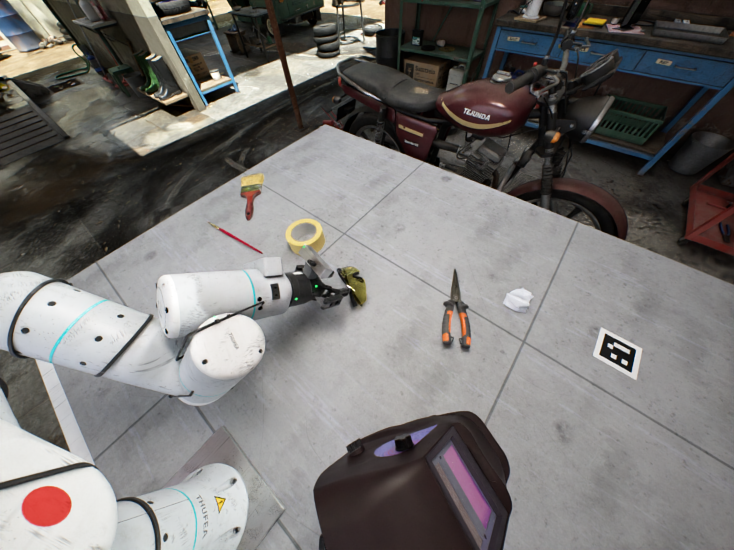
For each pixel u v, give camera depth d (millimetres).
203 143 2699
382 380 542
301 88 3434
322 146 1096
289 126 2820
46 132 2928
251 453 477
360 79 1330
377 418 502
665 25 1670
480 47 2560
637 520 399
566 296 634
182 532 304
